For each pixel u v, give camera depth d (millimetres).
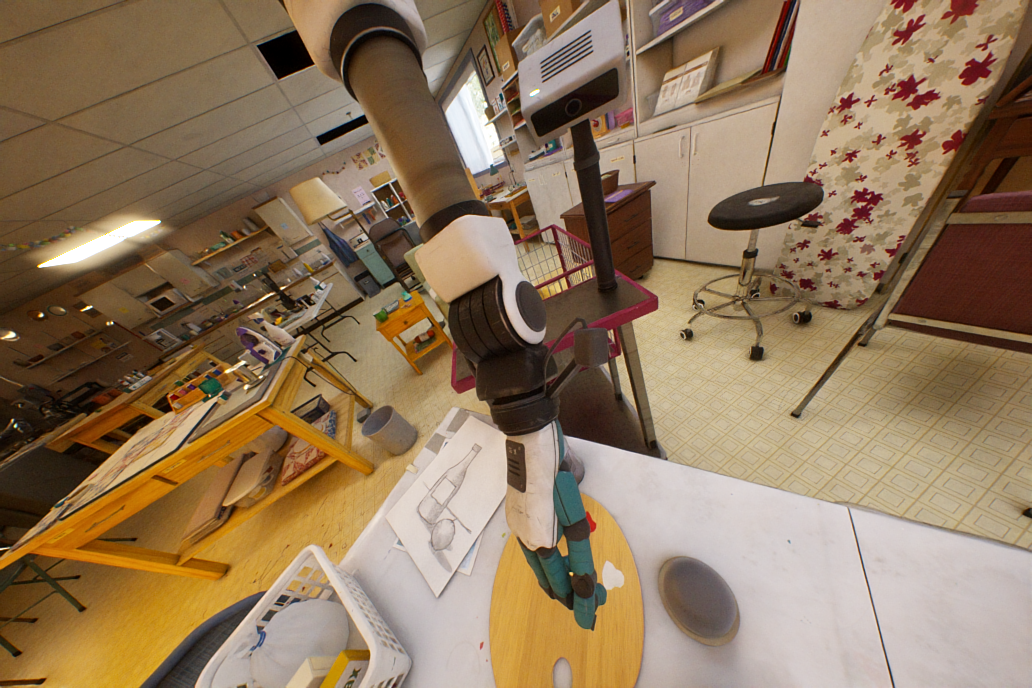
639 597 340
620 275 678
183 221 4116
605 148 2048
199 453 1217
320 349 4246
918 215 975
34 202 2041
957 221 515
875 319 799
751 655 280
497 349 214
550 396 215
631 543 386
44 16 1061
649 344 1609
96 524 1136
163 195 2986
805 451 950
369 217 5407
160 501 2590
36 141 1563
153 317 4456
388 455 1794
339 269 5230
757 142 1322
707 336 1485
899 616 264
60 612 1936
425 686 361
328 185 4916
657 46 1602
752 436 1048
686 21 1315
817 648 268
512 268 211
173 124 2003
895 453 858
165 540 2082
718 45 1483
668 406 1274
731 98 1339
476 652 366
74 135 1655
